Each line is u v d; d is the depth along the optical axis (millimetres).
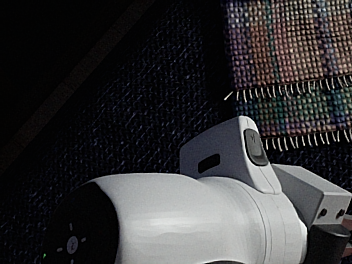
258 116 1140
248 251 482
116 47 1269
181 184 461
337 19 1177
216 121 1152
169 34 1213
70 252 424
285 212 520
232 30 1181
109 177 442
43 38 1925
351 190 1099
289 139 1132
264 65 1158
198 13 1217
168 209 433
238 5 1194
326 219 565
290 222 519
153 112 1167
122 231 406
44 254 439
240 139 539
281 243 506
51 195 1140
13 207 1146
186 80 1178
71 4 1949
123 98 1182
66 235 430
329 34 1170
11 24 1947
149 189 437
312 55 1159
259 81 1150
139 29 1253
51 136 1197
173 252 424
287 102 1144
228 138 548
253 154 542
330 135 1128
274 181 537
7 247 1121
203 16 1213
